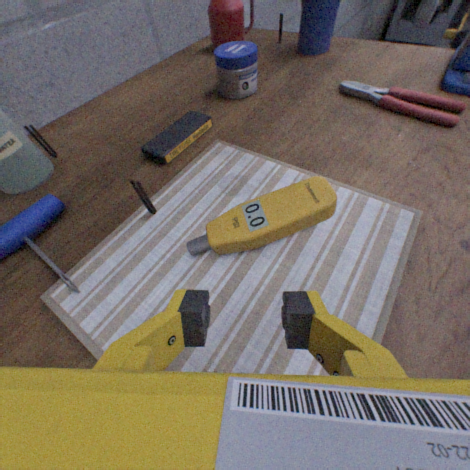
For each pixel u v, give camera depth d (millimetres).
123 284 206
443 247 206
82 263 223
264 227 185
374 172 265
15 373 52
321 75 411
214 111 371
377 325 170
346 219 226
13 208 281
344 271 196
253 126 338
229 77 362
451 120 291
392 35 2247
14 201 288
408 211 225
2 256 231
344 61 435
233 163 288
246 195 255
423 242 210
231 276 202
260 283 196
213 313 185
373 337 166
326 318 79
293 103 365
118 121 379
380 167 269
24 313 203
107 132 362
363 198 239
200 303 88
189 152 315
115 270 215
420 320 174
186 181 276
